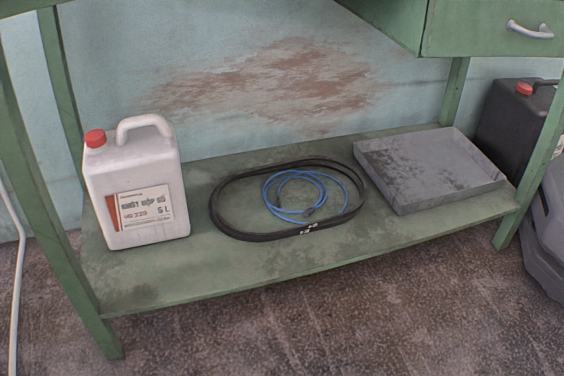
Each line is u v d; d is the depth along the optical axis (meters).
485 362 0.853
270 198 0.997
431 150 1.174
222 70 0.995
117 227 0.798
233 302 0.986
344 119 1.217
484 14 0.575
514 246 1.139
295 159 1.075
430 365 0.858
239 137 1.138
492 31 0.602
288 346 0.900
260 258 0.858
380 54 1.110
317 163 1.089
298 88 1.100
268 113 1.120
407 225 0.942
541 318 0.937
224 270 0.830
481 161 1.118
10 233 1.061
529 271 1.016
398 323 0.949
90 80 0.889
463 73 1.161
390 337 0.919
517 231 1.188
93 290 0.768
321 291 1.020
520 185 0.995
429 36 0.574
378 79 1.163
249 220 0.940
